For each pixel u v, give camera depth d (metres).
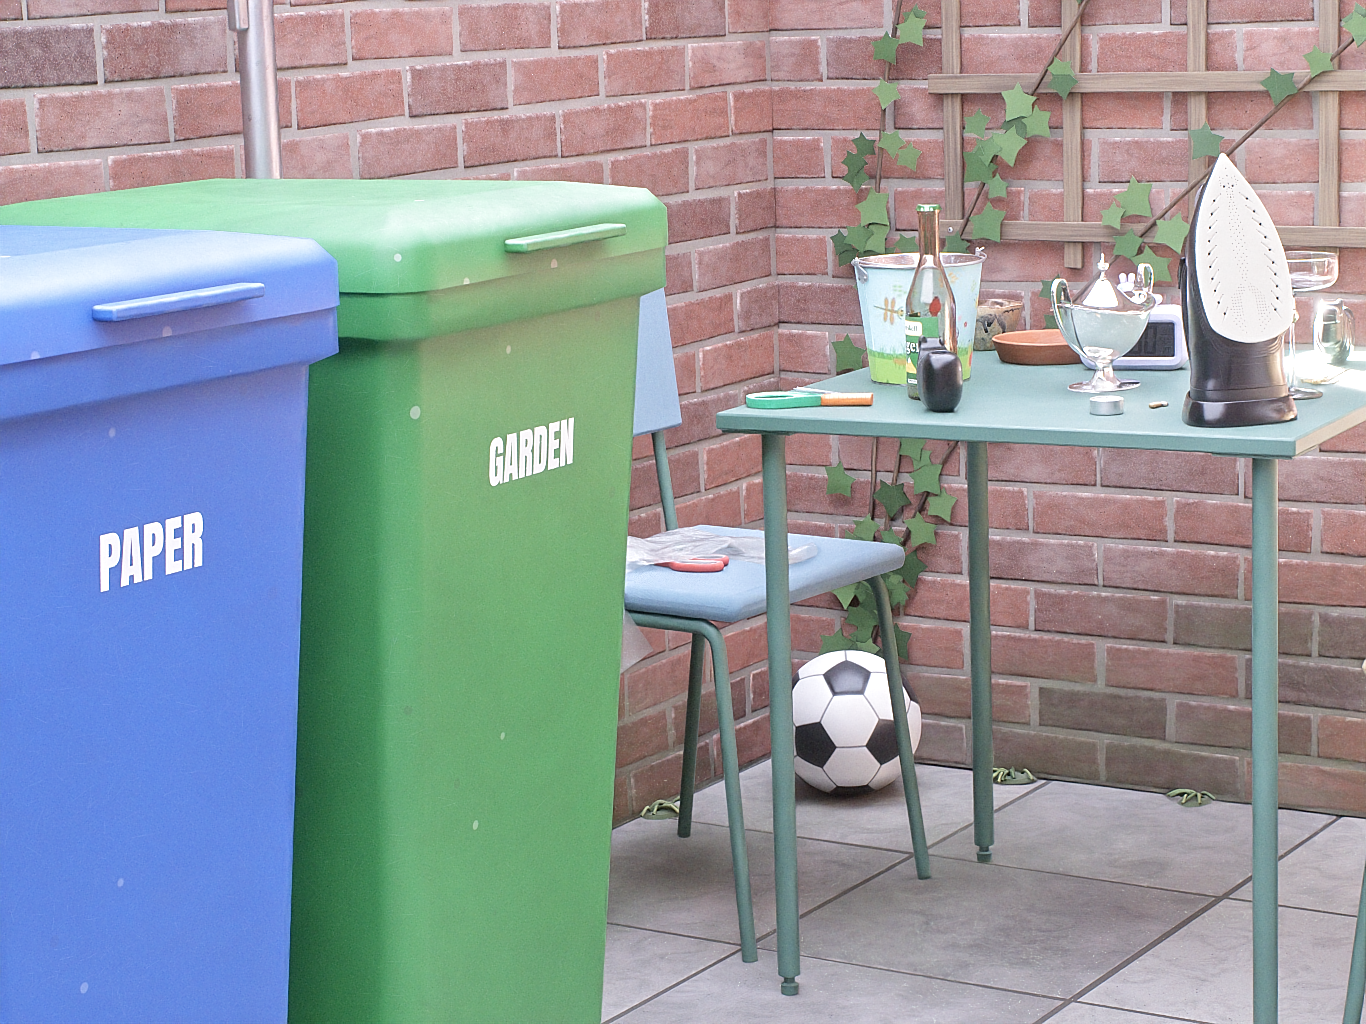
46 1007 2.544
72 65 3.458
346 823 2.955
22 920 2.504
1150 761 4.579
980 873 4.214
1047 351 3.902
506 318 2.905
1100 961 3.836
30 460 2.432
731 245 4.665
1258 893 3.422
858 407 3.609
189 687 2.632
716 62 4.591
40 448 2.439
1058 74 4.429
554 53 4.246
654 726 4.576
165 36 3.583
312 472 2.885
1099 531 4.560
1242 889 4.106
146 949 2.637
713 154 4.604
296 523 2.719
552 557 3.078
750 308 4.720
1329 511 4.358
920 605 4.748
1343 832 4.345
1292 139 4.297
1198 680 4.515
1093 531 4.566
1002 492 4.637
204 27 3.639
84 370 2.439
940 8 4.555
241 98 3.570
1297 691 4.432
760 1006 3.711
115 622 2.542
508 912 3.103
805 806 4.578
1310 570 4.390
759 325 4.746
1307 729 4.434
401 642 2.887
